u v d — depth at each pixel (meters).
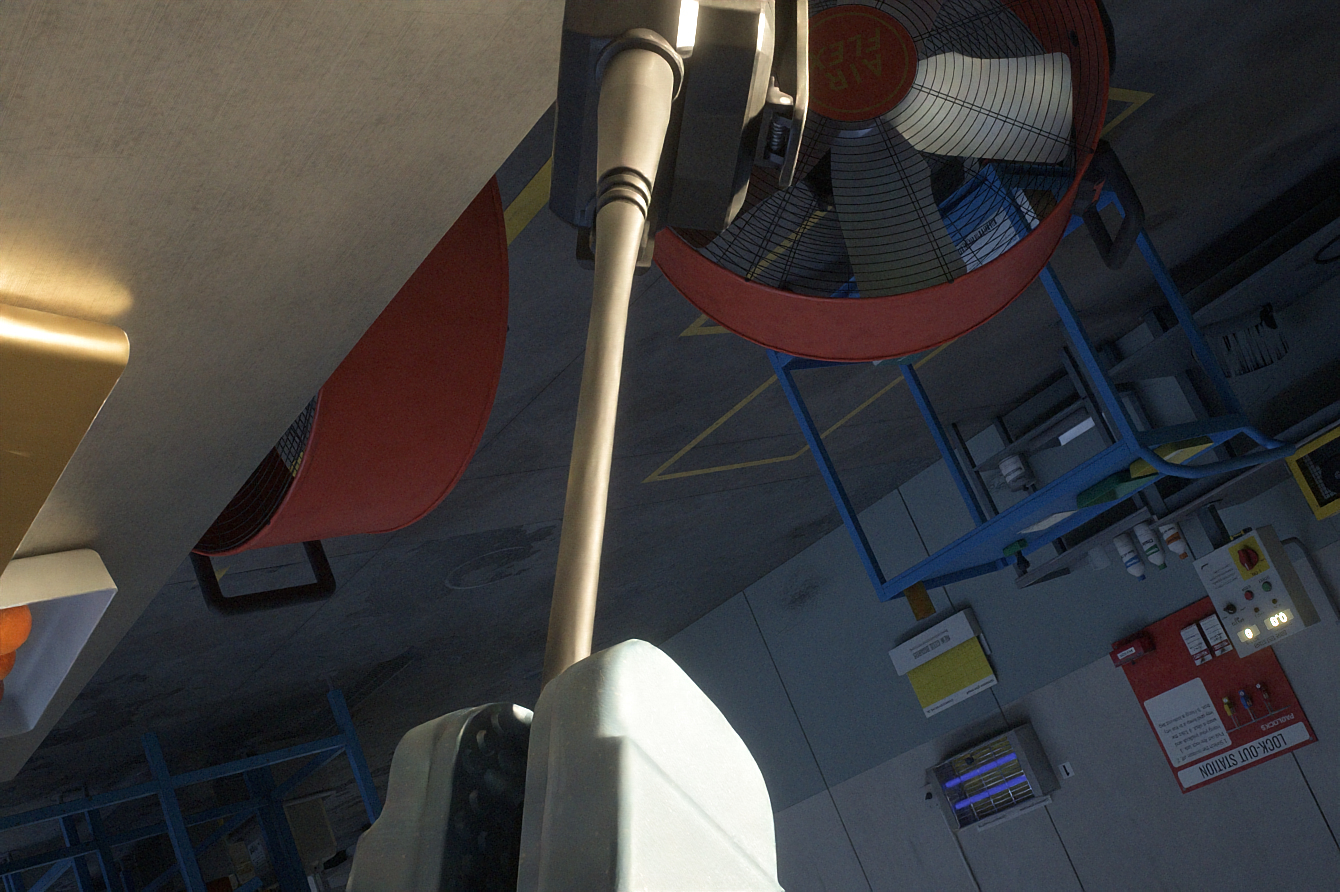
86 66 0.610
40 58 0.593
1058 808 6.011
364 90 0.708
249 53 0.647
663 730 0.159
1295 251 4.360
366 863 0.155
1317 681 5.129
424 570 4.755
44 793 5.527
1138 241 3.397
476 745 0.165
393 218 0.833
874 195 1.916
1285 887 5.285
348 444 1.559
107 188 0.695
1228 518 5.331
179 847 4.865
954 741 6.384
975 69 1.923
